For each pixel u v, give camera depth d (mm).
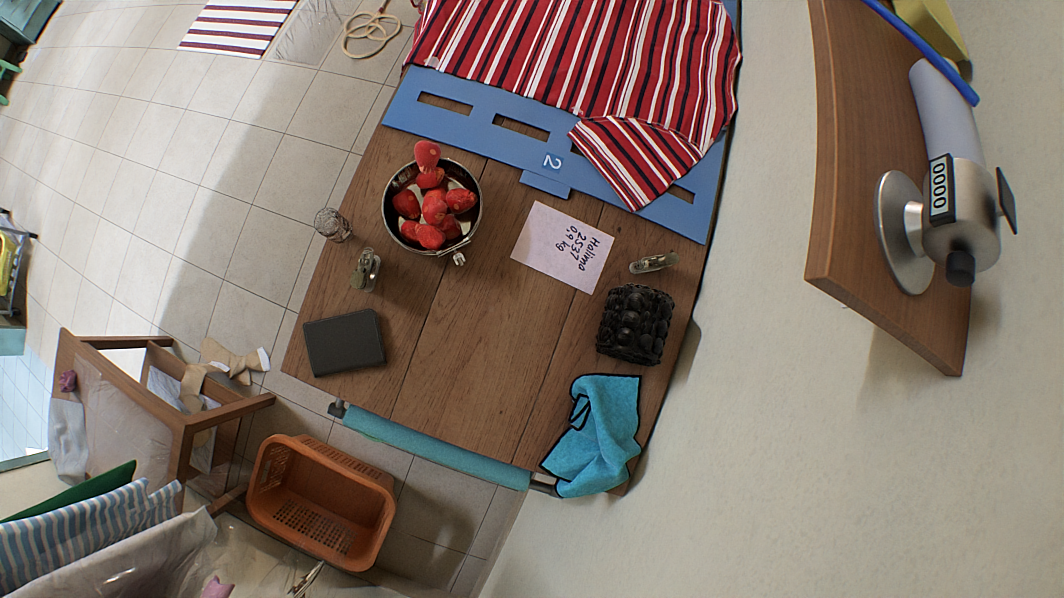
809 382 315
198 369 1180
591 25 640
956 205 92
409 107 640
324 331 605
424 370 616
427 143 550
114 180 1395
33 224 1389
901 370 202
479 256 628
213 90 1419
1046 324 64
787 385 348
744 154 586
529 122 637
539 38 644
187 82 1426
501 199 635
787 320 382
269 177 1383
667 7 651
